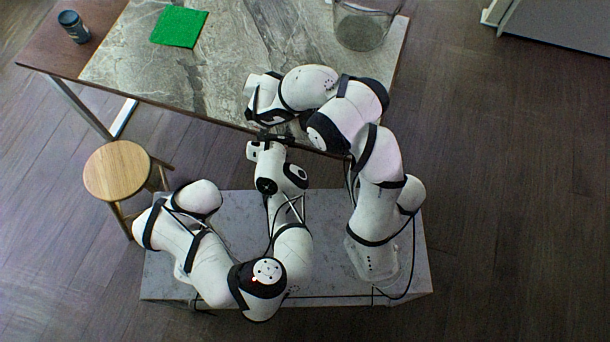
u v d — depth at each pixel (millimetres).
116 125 2277
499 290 1962
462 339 1870
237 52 1608
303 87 923
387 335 1873
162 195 1462
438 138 2303
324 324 1888
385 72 1578
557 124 2351
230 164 2219
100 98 2384
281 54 1607
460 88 2446
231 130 2307
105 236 2046
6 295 1923
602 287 1974
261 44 1627
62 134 2282
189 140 2277
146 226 1017
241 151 2253
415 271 1362
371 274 1334
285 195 1178
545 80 2479
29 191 2139
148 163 1723
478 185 2187
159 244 1018
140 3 1708
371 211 1010
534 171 2226
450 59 2536
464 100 2411
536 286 1972
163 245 1014
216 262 949
